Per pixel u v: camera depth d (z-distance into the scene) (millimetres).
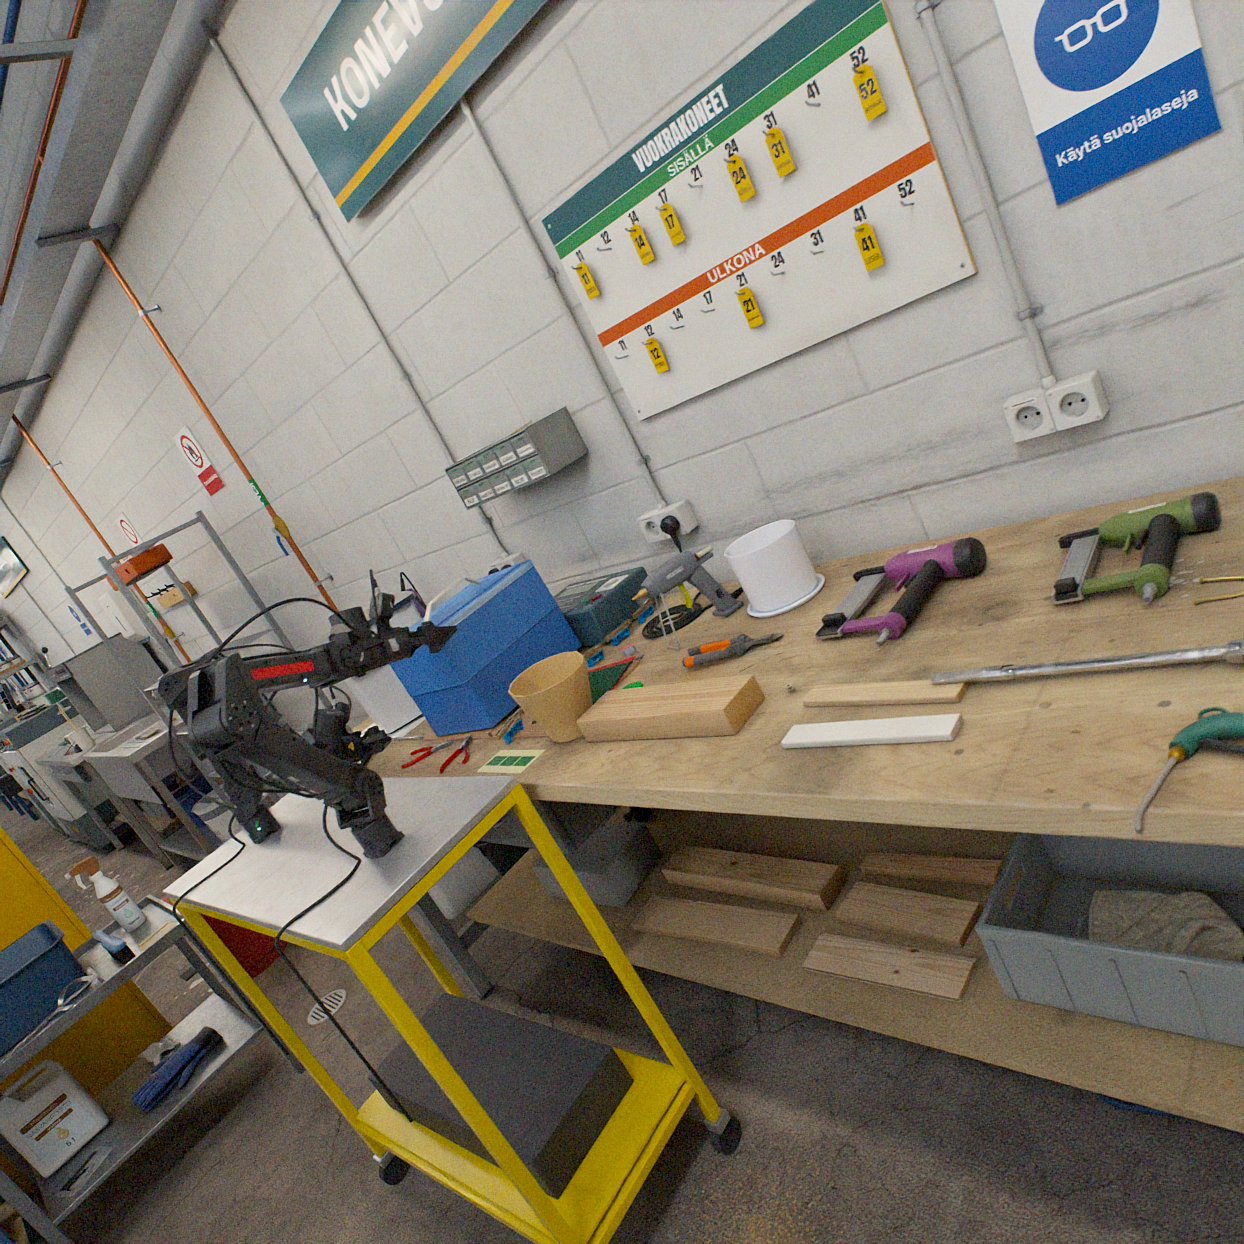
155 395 3341
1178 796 737
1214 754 761
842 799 980
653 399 1807
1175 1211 1231
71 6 2332
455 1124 1633
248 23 1959
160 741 4137
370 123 1848
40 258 2781
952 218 1272
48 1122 2347
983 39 1144
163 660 5377
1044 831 824
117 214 2777
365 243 2118
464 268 1957
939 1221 1370
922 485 1547
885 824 1970
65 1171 2334
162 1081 2435
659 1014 1565
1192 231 1117
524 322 1933
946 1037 1400
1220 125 1043
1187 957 1140
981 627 1179
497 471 2049
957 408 1433
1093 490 1369
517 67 1596
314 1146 2269
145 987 3775
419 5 1614
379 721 2122
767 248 1474
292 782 1376
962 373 1397
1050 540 1323
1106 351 1252
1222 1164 1255
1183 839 736
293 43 1908
